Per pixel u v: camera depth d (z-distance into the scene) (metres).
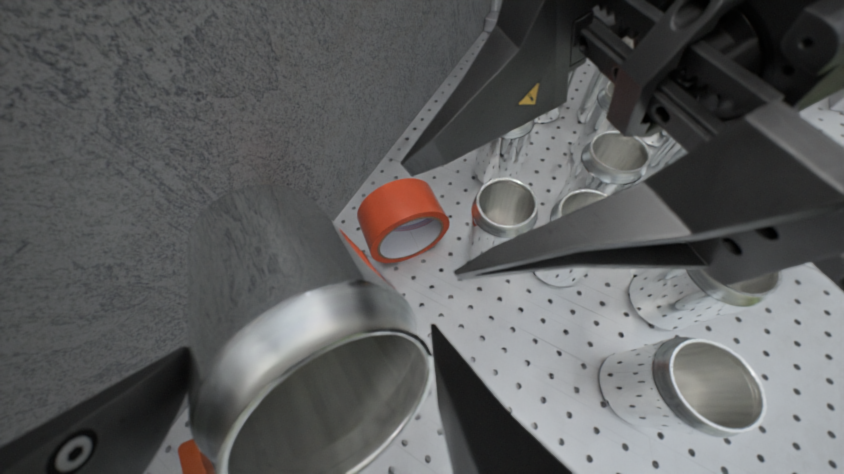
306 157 0.340
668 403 0.219
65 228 0.187
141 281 0.238
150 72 0.193
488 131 0.128
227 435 0.062
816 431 0.285
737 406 0.229
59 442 0.060
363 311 0.081
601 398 0.310
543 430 0.300
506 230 0.289
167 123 0.212
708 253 0.096
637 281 0.341
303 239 0.102
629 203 0.077
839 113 0.468
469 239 0.354
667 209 0.073
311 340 0.071
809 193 0.055
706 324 0.336
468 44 0.602
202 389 0.070
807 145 0.055
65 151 0.174
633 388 0.253
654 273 0.310
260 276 0.085
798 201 0.056
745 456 0.280
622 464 0.283
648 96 0.093
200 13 0.203
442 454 0.297
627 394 0.263
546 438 0.297
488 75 0.107
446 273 0.386
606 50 0.104
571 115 0.505
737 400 0.231
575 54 0.119
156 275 0.247
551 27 0.103
